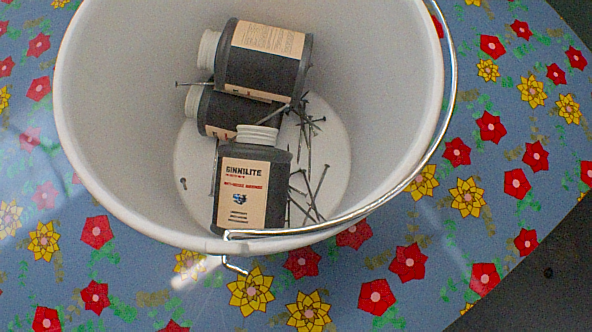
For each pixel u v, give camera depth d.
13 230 0.507
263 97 0.444
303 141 0.549
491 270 0.497
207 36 0.420
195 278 0.494
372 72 0.410
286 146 0.546
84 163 0.249
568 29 0.635
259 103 0.470
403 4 0.306
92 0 0.292
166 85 0.467
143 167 0.411
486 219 0.520
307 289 0.491
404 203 0.527
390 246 0.509
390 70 0.368
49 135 0.555
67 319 0.470
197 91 0.497
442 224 0.518
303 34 0.425
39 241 0.503
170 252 0.504
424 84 0.288
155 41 0.403
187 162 0.538
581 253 1.361
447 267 0.499
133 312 0.477
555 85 0.593
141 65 0.401
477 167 0.544
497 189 0.534
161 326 0.473
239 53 0.402
